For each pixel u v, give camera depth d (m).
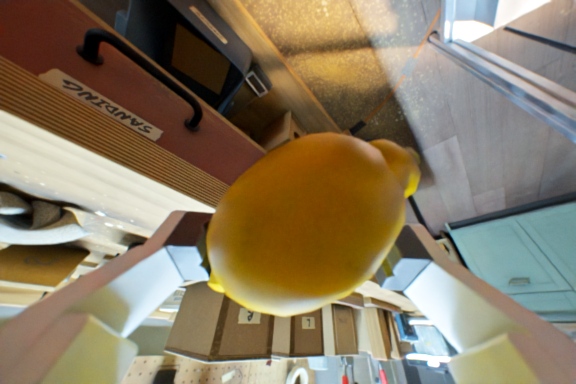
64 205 0.183
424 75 0.830
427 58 0.780
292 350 0.293
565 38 0.712
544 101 0.371
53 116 0.119
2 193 0.155
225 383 0.625
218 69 0.670
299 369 0.798
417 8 0.664
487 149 1.129
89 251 0.296
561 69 0.791
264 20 0.707
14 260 0.222
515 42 0.727
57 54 0.156
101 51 0.185
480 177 1.320
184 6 0.430
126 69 0.197
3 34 0.136
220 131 0.265
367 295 0.493
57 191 0.164
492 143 1.094
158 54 0.638
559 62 0.771
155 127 0.194
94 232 0.234
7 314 0.406
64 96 0.127
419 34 0.720
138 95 0.195
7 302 0.397
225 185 0.199
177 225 0.056
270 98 0.761
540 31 0.699
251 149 0.302
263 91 0.717
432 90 0.878
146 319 0.564
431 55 0.771
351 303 0.431
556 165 1.204
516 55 0.759
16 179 0.153
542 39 0.304
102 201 0.174
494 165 1.227
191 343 0.249
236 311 0.254
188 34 0.595
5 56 0.132
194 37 0.600
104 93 0.171
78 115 0.128
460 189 1.432
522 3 0.478
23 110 0.110
